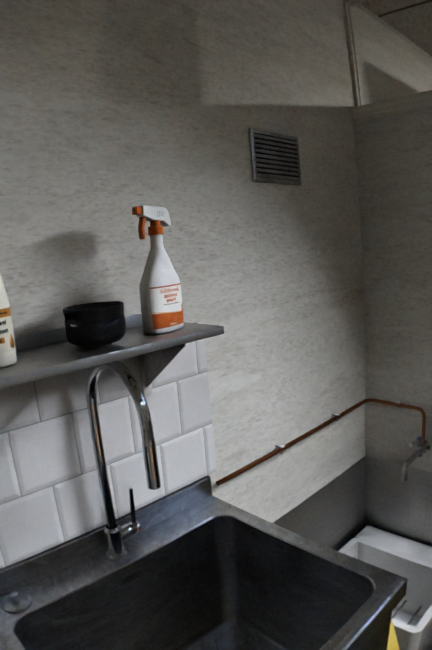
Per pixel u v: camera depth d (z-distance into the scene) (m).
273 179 1.416
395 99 1.602
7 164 0.862
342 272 1.735
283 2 1.430
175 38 1.129
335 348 1.728
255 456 1.441
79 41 0.941
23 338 0.900
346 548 1.827
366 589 0.890
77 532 1.004
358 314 1.836
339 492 1.823
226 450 1.348
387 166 1.689
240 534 1.167
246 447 1.408
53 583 0.917
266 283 1.431
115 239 1.054
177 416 1.201
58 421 0.967
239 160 1.321
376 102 1.698
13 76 0.847
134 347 0.864
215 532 1.184
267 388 1.462
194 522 1.158
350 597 0.924
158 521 1.160
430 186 1.581
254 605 1.163
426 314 1.674
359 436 1.908
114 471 1.072
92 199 1.005
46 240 0.936
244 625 1.197
